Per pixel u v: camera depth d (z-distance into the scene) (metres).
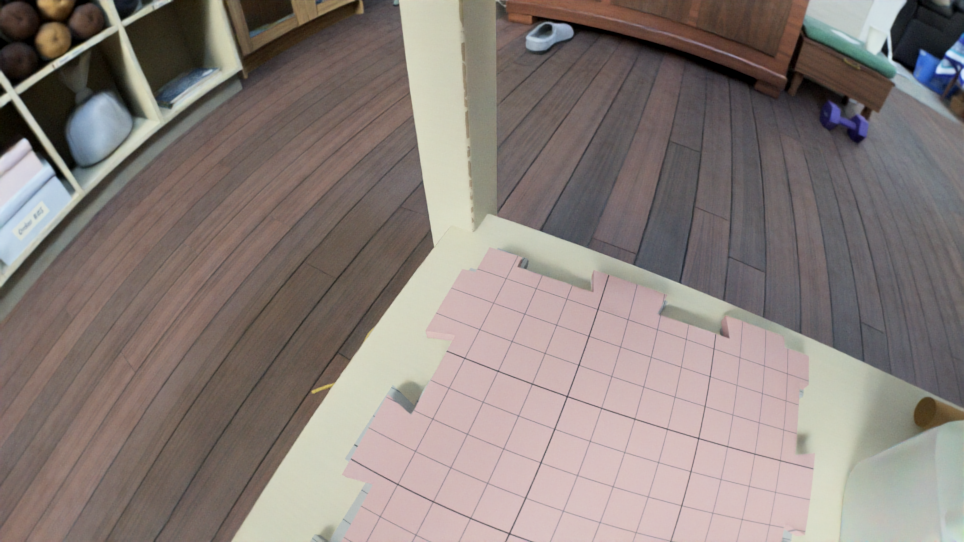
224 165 0.864
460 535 0.213
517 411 0.264
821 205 0.748
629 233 0.685
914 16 1.760
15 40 0.435
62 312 0.588
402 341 0.320
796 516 0.195
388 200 0.745
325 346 0.561
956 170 0.968
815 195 0.770
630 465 0.237
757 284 0.612
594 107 0.951
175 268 0.659
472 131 0.307
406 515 0.221
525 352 0.291
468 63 0.259
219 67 1.113
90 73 0.782
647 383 0.272
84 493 0.369
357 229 0.701
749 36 0.988
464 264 0.367
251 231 0.711
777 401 0.253
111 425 0.450
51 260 0.689
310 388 0.520
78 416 0.448
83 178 0.765
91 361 0.520
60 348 0.531
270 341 0.564
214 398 0.501
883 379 0.267
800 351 0.298
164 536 0.360
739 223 0.702
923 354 0.488
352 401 0.289
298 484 0.246
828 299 0.585
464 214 0.376
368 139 0.877
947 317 0.532
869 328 0.538
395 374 0.303
